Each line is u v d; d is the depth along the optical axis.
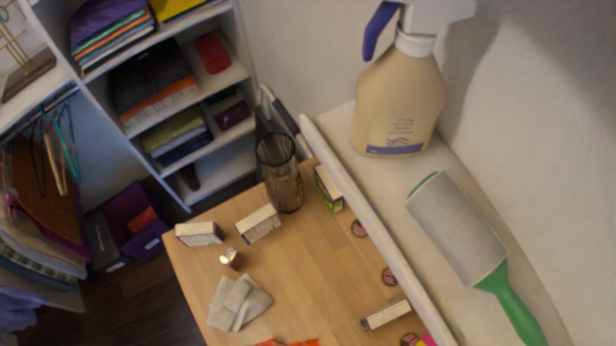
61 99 0.868
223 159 1.783
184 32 1.265
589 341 0.213
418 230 0.321
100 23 0.743
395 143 0.328
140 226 1.708
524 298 0.274
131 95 1.017
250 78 1.228
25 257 1.031
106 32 0.766
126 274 1.633
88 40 0.757
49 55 0.824
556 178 0.220
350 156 0.364
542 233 0.260
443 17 0.199
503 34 0.208
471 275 0.258
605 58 0.129
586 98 0.160
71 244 1.202
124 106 1.012
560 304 0.255
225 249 0.696
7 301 0.736
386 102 0.275
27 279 1.155
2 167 0.886
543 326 0.256
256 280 0.662
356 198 0.323
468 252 0.260
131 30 0.813
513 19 0.190
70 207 1.263
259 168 1.442
